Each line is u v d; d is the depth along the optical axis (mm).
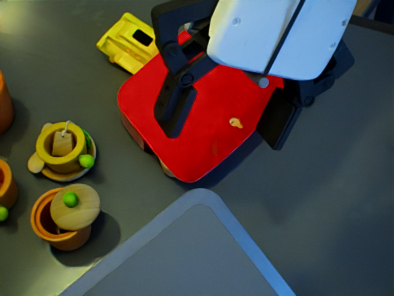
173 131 418
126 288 465
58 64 760
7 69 762
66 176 663
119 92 673
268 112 479
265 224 632
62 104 728
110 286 462
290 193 648
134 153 687
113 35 732
